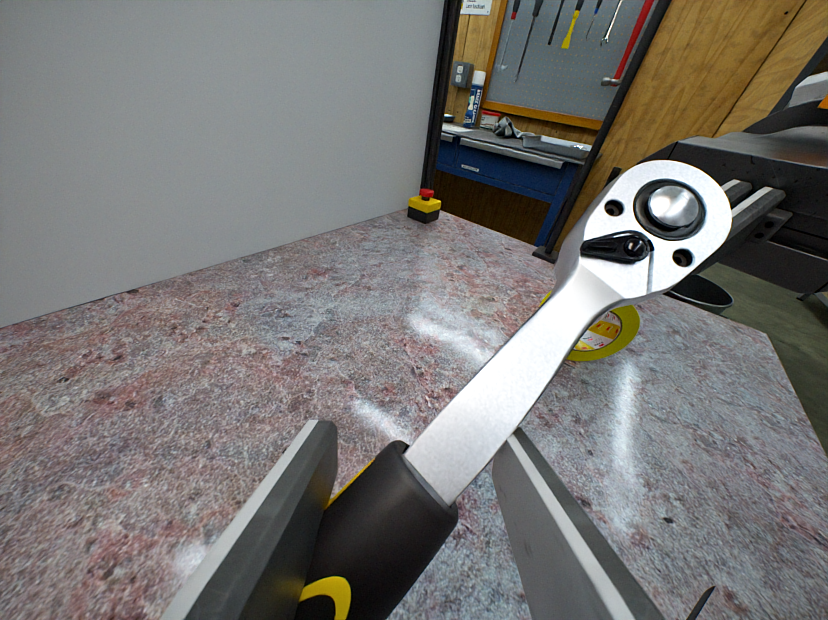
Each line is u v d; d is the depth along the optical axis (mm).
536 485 64
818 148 155
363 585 66
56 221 343
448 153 1328
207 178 441
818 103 166
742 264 163
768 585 250
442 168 1377
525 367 91
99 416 283
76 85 310
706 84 1155
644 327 542
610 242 98
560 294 102
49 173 323
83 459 253
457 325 470
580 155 1087
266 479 62
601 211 104
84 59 307
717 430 374
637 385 419
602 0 1164
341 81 537
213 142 426
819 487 331
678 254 101
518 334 95
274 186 528
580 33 1266
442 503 75
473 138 1210
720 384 445
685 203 98
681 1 1098
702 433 367
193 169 422
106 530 219
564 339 97
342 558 68
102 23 306
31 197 321
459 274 604
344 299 483
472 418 85
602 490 293
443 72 702
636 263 100
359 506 73
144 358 341
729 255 166
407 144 755
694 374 455
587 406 375
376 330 434
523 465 71
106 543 214
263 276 502
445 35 671
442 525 72
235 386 328
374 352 398
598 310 99
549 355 94
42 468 244
